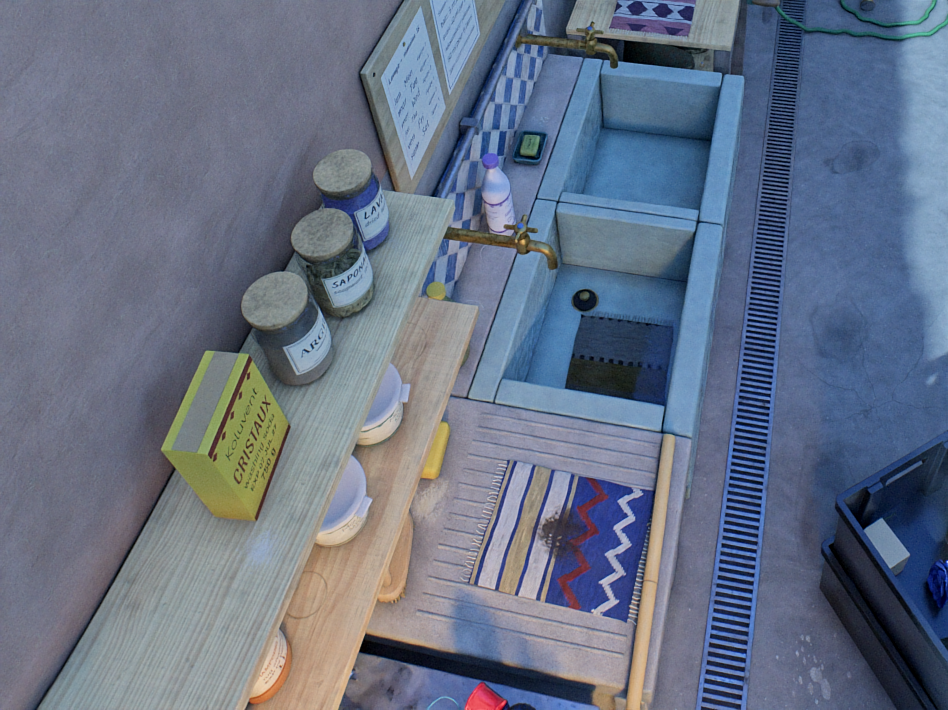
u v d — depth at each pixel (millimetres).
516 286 2167
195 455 999
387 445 1496
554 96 2642
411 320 1668
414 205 1479
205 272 1199
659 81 2692
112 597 1053
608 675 1569
